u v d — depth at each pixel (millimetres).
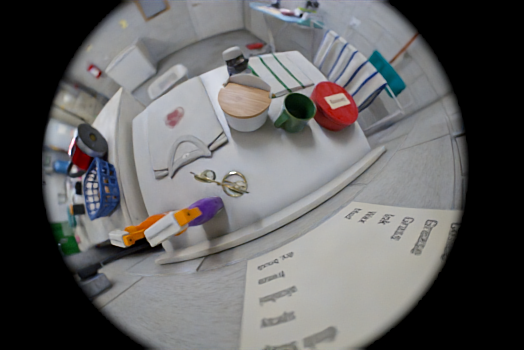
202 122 348
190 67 1446
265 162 345
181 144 345
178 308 70
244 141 353
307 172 342
